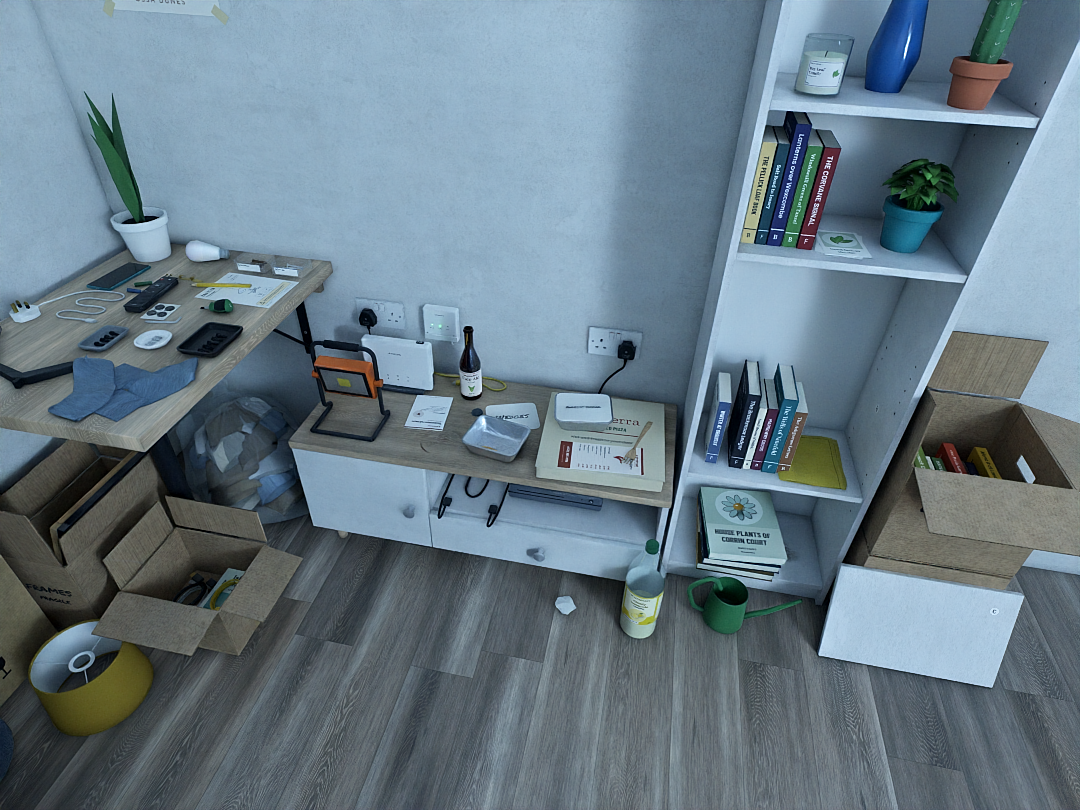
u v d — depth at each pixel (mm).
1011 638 1766
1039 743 1541
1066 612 1837
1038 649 1741
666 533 1850
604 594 1850
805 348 1674
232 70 1565
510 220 1651
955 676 1653
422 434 1729
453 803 1408
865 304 1573
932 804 1428
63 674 1594
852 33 1257
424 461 1645
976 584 1597
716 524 1866
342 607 1795
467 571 1903
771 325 1655
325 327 1977
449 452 1674
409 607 1800
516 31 1392
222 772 1447
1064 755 1520
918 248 1301
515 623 1768
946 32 1227
